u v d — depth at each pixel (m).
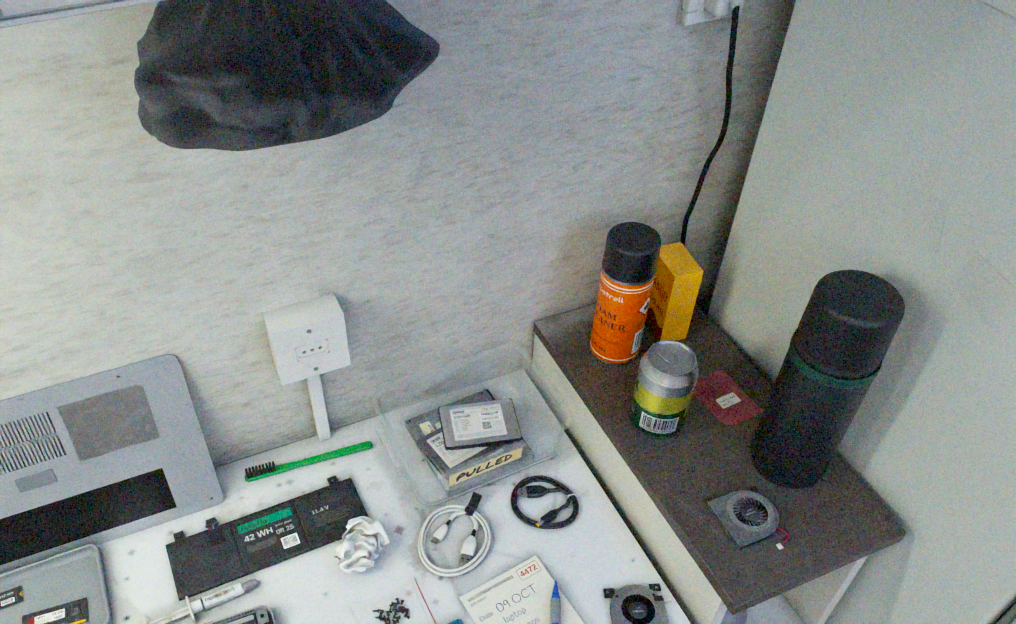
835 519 0.935
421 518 1.044
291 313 0.958
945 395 0.841
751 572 0.890
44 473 0.952
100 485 0.986
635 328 1.055
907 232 0.827
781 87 0.930
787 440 0.912
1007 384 0.771
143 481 1.005
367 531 0.985
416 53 0.686
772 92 0.945
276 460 1.107
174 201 0.824
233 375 1.008
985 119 0.717
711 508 0.939
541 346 1.163
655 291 1.102
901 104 0.791
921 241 0.815
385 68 0.670
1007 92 0.693
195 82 0.625
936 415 0.859
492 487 1.076
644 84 0.960
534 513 1.048
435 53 0.708
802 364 0.845
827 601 1.065
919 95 0.770
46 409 0.921
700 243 1.193
